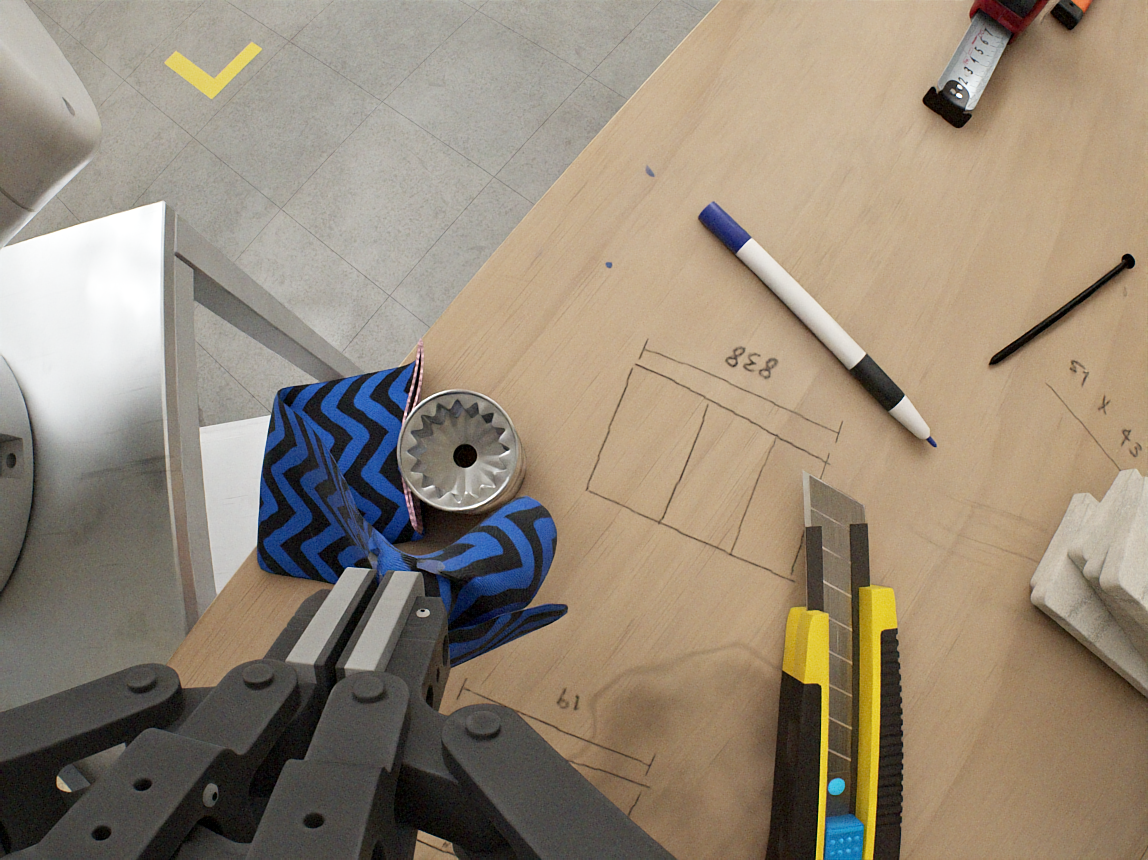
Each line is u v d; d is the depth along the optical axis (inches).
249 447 33.27
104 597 12.70
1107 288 11.31
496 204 50.39
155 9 56.27
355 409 10.69
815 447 10.59
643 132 12.02
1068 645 9.64
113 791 2.44
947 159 11.96
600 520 10.33
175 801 2.47
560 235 11.51
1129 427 10.61
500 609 6.46
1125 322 11.14
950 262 11.41
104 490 13.30
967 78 12.02
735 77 12.35
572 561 10.17
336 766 2.87
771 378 10.88
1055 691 9.44
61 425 13.66
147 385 13.91
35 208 8.61
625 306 11.19
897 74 12.46
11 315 14.35
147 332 14.22
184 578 13.05
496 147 51.64
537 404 10.78
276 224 50.11
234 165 51.51
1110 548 8.18
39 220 50.59
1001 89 12.44
